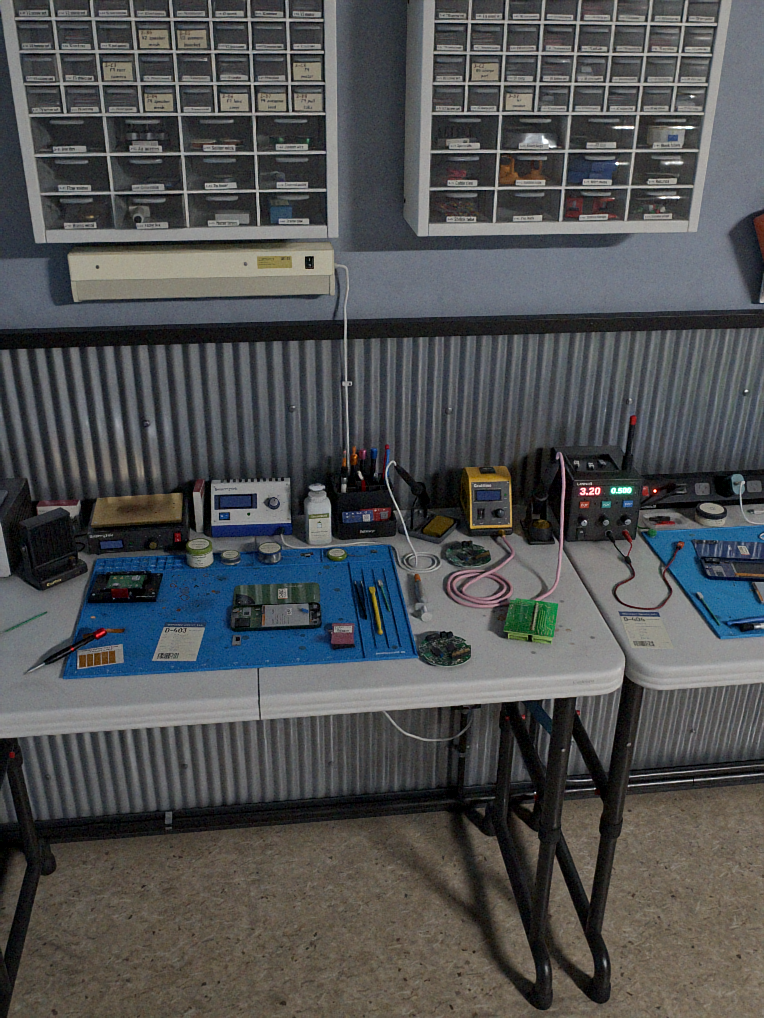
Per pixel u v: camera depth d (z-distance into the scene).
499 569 1.819
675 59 1.585
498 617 1.675
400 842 2.377
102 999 1.990
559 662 1.560
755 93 1.782
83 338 1.802
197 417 1.914
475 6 1.643
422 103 1.560
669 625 1.657
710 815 2.465
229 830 2.407
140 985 2.020
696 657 1.575
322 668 1.541
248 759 2.328
